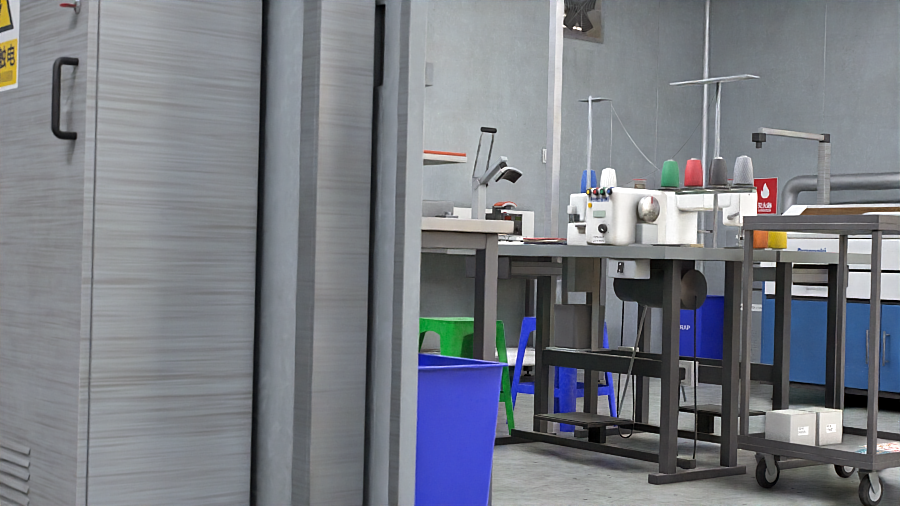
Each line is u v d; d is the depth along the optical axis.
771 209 8.821
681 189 4.750
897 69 8.114
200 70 2.285
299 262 2.279
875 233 3.949
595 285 4.641
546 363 5.260
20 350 2.361
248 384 2.351
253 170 2.351
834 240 6.816
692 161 4.741
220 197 2.312
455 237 3.169
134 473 2.221
